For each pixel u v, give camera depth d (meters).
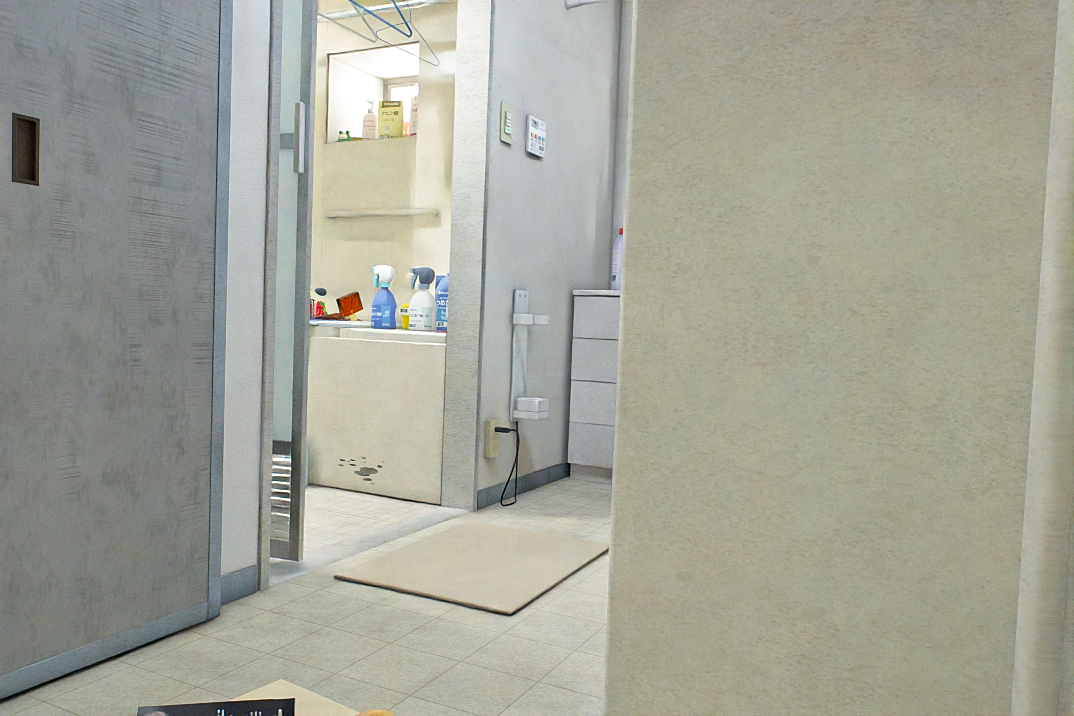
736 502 0.689
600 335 3.055
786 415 0.669
